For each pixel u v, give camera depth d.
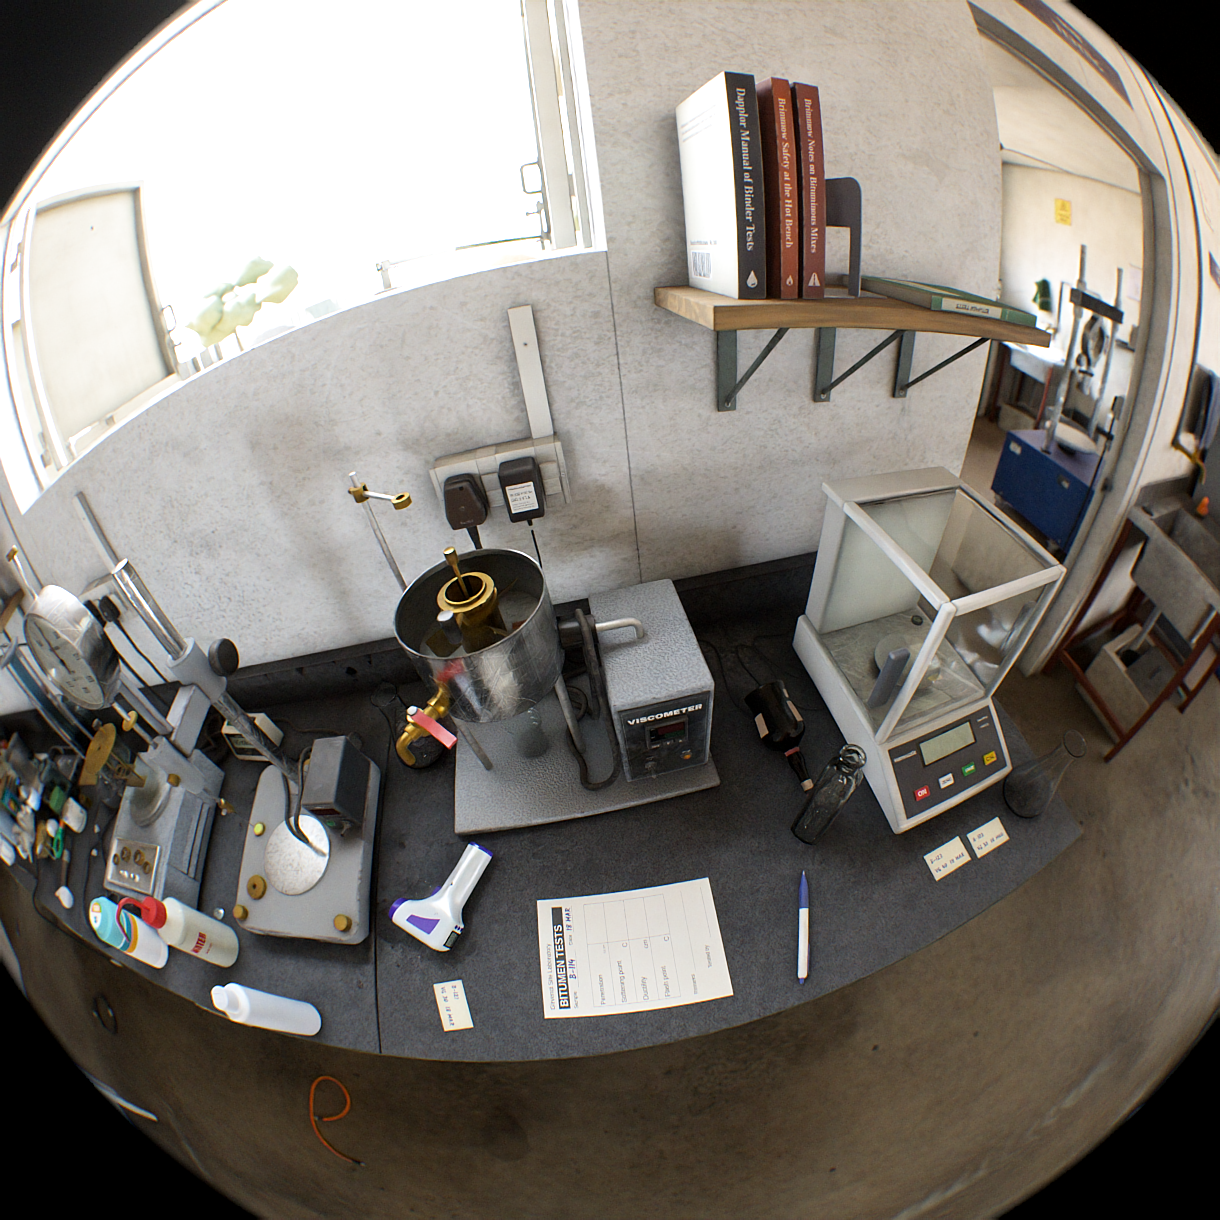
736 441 0.634
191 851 0.460
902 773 0.486
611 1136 0.629
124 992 0.520
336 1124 0.518
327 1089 0.622
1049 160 1.566
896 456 0.699
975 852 0.445
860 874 0.465
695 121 0.300
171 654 0.356
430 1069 0.763
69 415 0.455
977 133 0.334
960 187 0.404
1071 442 1.310
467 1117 0.651
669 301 0.436
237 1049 0.615
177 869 0.405
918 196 0.420
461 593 0.472
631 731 0.498
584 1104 0.712
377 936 0.441
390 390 0.493
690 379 0.564
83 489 0.398
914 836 0.485
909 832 0.491
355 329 0.436
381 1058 0.763
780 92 0.231
